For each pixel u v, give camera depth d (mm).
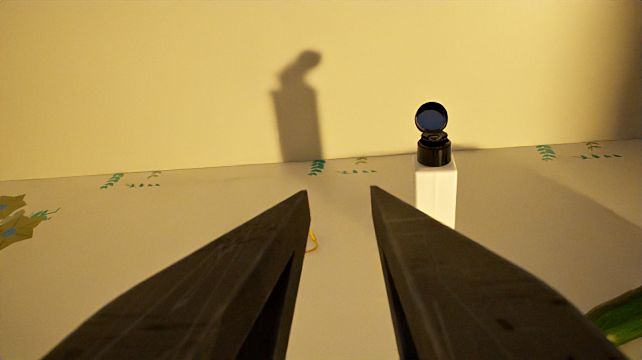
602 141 753
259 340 96
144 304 70
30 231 718
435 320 60
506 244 564
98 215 733
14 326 540
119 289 575
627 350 422
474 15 673
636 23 662
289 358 457
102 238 676
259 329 97
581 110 732
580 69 700
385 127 771
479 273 70
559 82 712
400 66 718
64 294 579
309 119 774
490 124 755
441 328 58
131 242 659
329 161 802
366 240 602
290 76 740
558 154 734
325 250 594
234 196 735
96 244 665
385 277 107
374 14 683
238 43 720
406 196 679
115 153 836
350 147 794
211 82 755
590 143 752
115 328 65
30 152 848
